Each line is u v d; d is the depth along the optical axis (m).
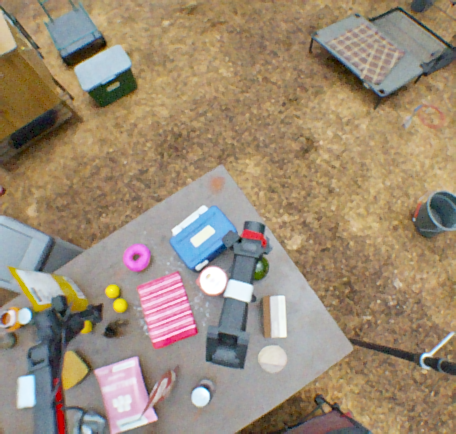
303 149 2.264
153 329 0.950
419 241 1.964
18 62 1.680
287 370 0.897
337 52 2.353
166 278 1.006
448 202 1.858
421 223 1.899
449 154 2.176
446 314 1.782
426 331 1.758
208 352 0.565
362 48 2.358
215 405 0.874
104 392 0.845
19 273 0.790
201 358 0.927
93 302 1.009
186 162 2.292
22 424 0.878
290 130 2.330
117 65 2.316
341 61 2.319
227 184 1.127
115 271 1.043
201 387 0.794
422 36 2.573
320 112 2.373
